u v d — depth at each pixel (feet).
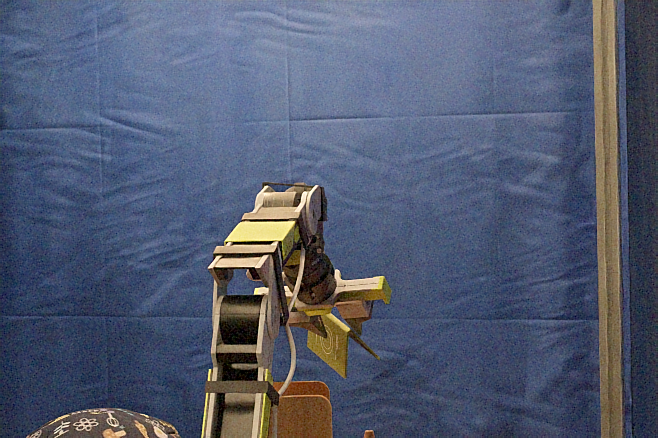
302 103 8.744
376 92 8.602
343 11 8.641
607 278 5.017
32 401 9.307
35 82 9.215
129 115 9.042
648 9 5.368
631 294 4.996
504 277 8.450
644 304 5.080
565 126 8.300
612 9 4.961
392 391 8.655
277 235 6.382
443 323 8.563
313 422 6.588
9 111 9.270
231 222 8.902
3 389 9.381
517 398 8.471
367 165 8.633
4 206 9.315
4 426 9.389
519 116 8.391
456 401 8.556
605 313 5.010
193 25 8.906
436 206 8.543
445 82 8.495
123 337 9.115
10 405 9.354
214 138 8.892
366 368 8.683
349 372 8.720
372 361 8.671
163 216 9.029
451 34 8.470
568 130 8.299
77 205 9.192
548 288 8.376
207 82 8.889
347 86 8.652
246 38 8.819
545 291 8.386
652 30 5.442
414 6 8.524
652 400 5.382
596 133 4.993
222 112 8.880
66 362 9.257
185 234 8.983
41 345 9.280
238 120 8.866
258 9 8.777
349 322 7.311
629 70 4.988
